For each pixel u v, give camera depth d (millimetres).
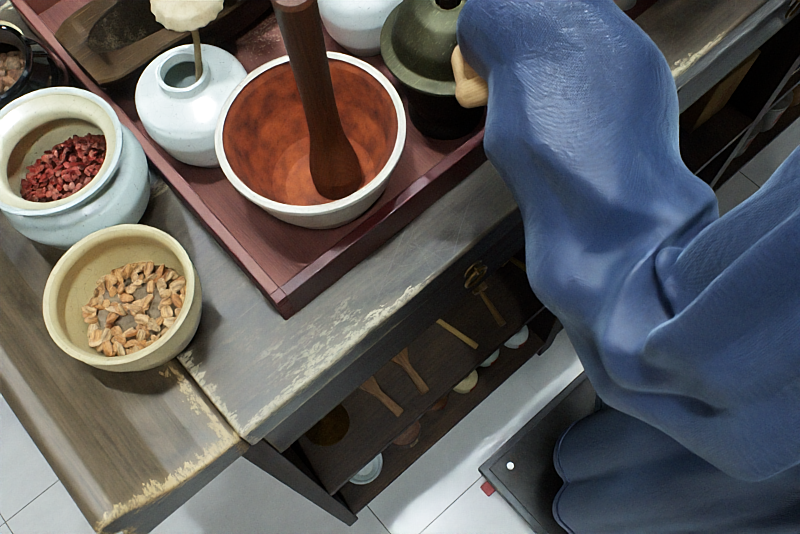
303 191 680
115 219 618
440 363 1183
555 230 433
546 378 1636
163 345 571
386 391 1170
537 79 398
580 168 397
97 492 558
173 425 620
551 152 399
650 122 408
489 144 432
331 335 649
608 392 448
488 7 399
